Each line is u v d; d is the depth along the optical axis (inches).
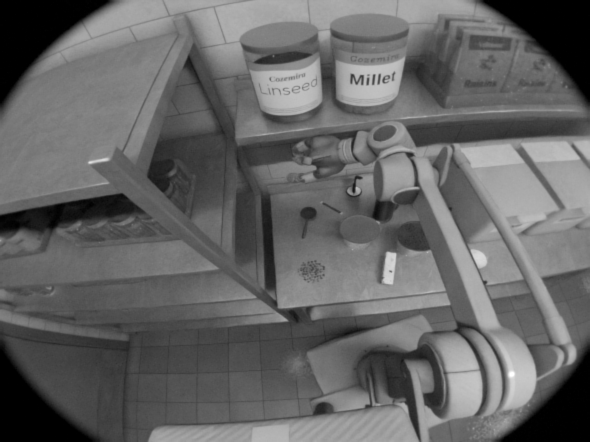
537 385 53.36
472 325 10.98
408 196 17.05
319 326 67.81
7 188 12.87
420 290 36.26
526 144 35.66
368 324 66.79
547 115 23.33
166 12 20.65
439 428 52.26
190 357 66.64
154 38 21.98
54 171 12.95
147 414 59.57
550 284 52.87
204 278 38.95
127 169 11.59
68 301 39.04
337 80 22.02
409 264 38.42
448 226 13.88
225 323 64.59
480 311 10.79
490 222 32.24
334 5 21.56
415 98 24.93
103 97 16.65
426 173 16.41
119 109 15.39
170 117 31.79
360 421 6.42
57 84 19.76
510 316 63.30
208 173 30.89
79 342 53.81
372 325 66.55
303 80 20.51
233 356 65.90
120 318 51.87
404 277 37.49
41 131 15.56
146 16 20.65
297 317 69.60
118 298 38.56
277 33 18.93
